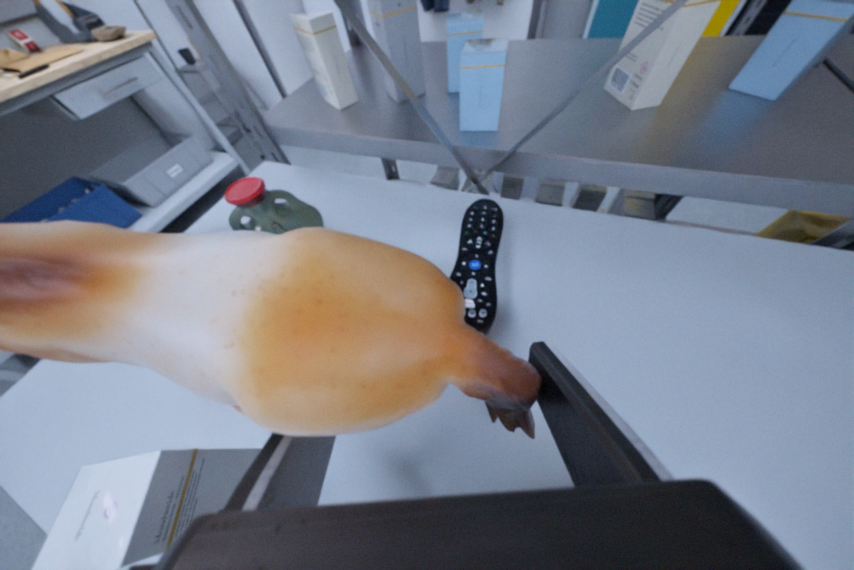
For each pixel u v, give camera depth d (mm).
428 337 59
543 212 347
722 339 236
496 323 269
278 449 66
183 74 1895
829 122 294
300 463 72
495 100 328
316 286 52
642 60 322
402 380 56
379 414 57
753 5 1062
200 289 55
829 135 282
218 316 53
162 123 1984
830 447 188
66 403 272
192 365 56
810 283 256
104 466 112
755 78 331
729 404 209
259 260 56
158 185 1679
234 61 2092
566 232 324
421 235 349
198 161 1852
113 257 58
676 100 353
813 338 229
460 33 376
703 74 383
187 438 240
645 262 289
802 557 162
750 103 331
